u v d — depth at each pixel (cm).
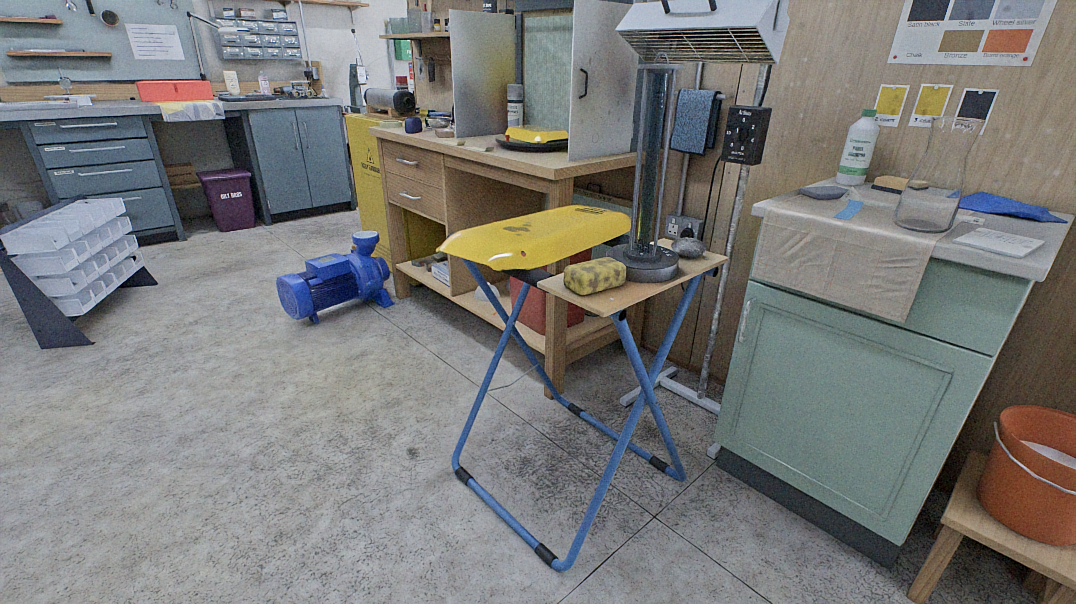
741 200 159.9
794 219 114.6
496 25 200.9
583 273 99.2
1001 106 122.4
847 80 144.3
